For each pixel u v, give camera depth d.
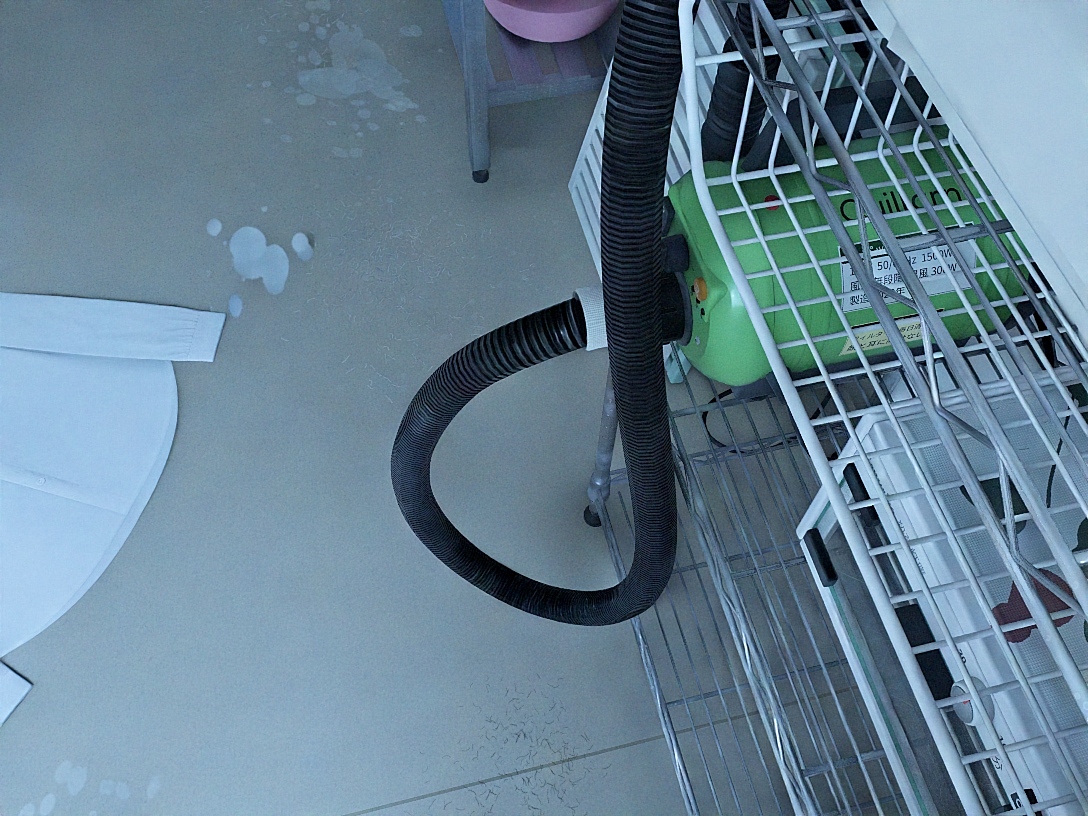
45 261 1.519
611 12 1.503
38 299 1.476
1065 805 0.480
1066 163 0.270
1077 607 0.341
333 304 1.486
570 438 1.373
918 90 0.677
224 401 1.394
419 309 1.484
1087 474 0.358
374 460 1.350
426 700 1.182
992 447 0.371
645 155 0.560
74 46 1.776
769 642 1.227
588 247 1.553
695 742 1.163
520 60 1.496
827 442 1.378
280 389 1.406
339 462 1.347
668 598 1.255
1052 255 0.278
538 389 1.414
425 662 1.206
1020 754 0.507
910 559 0.476
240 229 1.559
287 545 1.283
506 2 1.434
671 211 0.735
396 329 1.464
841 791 0.665
